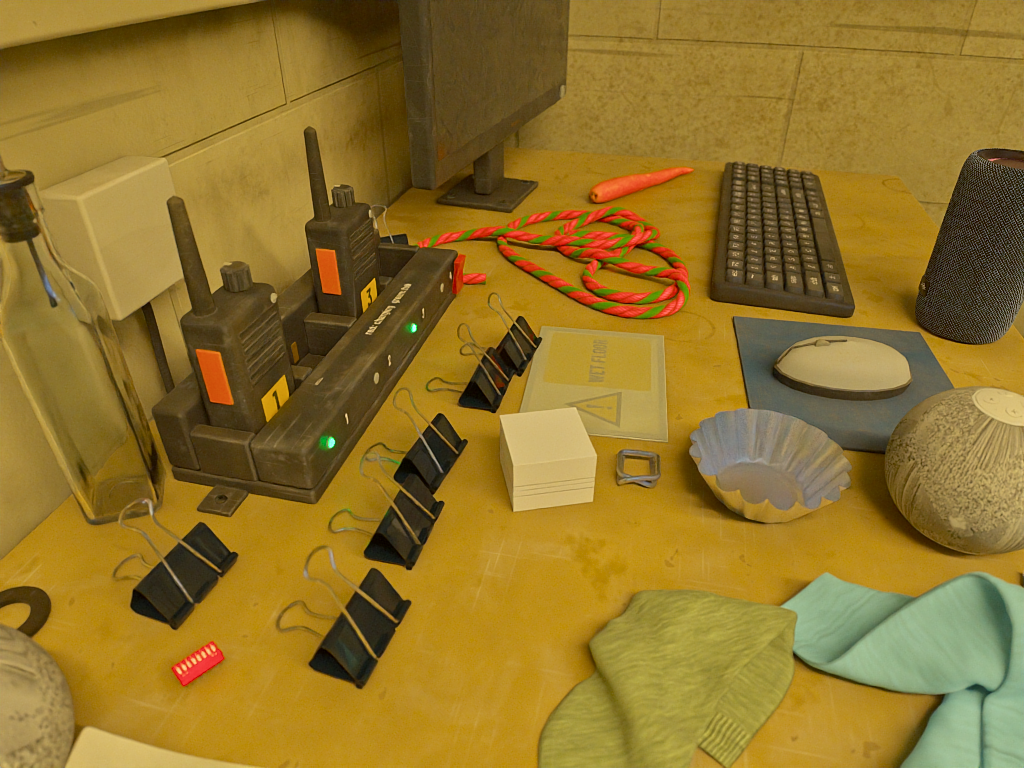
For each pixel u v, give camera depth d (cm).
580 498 44.0
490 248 78.9
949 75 102.0
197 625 36.3
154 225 47.2
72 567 39.5
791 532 42.2
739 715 32.1
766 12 103.0
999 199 54.4
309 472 42.5
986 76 100.9
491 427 50.9
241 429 43.6
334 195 54.6
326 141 76.1
